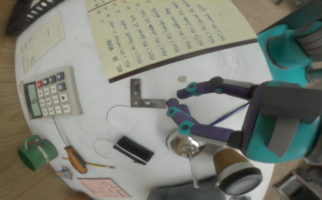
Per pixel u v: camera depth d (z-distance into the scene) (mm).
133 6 189
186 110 143
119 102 222
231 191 111
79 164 218
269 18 783
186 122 104
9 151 164
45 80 210
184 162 223
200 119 211
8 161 144
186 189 187
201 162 219
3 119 186
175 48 192
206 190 172
